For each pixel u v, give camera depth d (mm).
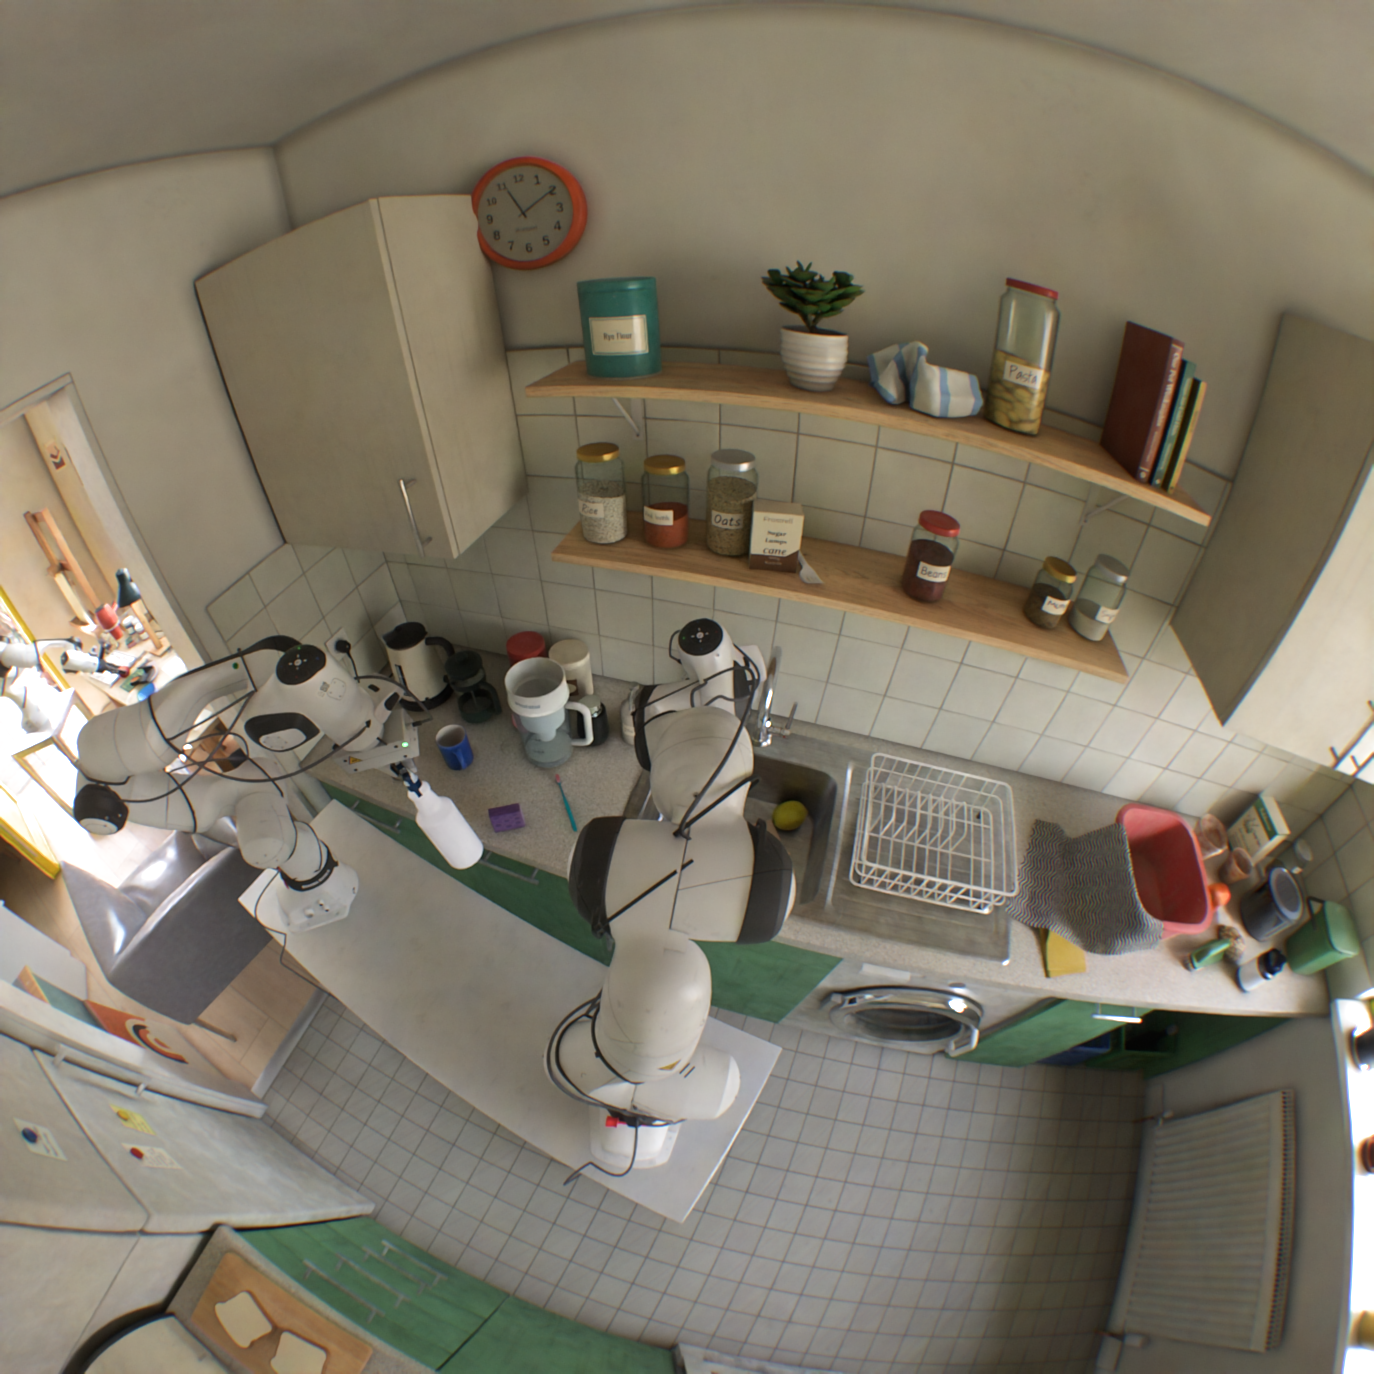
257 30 293
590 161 679
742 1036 888
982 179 432
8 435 2028
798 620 1193
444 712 1577
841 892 1046
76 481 2284
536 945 1084
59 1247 313
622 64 514
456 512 1040
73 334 621
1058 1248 677
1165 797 917
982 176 429
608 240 787
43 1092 587
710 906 452
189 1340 385
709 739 528
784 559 937
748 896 448
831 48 377
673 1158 738
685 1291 971
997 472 758
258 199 823
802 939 986
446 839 1049
